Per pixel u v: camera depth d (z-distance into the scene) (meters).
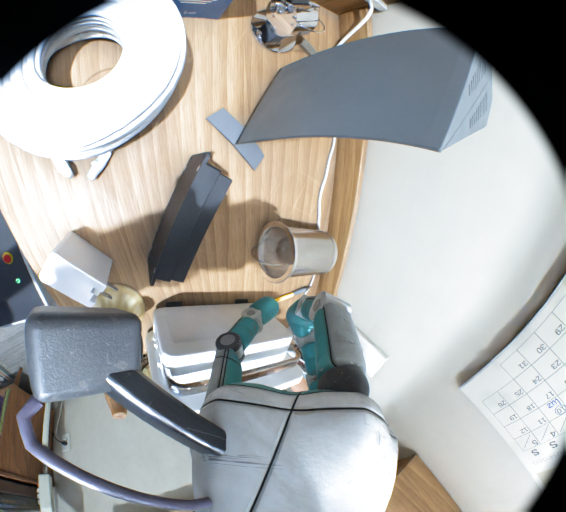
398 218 0.217
